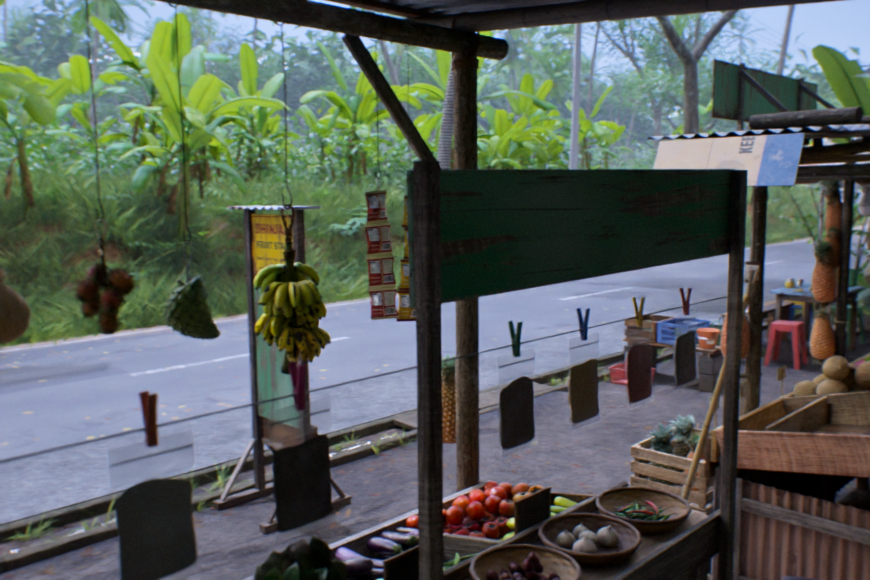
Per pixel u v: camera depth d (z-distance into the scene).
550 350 8.724
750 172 3.189
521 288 1.460
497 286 1.411
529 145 24.121
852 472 2.985
